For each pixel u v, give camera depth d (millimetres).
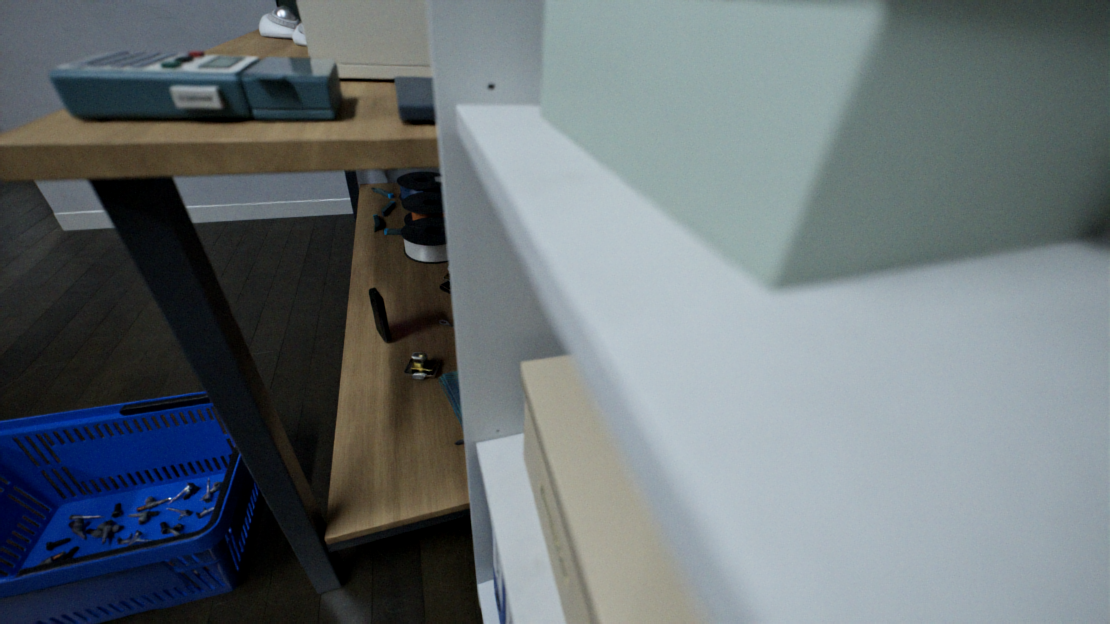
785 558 65
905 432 87
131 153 316
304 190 1876
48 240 1623
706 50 135
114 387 1090
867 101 99
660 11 153
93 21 1408
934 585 64
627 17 173
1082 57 116
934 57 99
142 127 339
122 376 1121
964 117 113
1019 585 64
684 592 264
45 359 1150
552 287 134
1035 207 150
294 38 771
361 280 1264
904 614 60
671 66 152
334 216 1948
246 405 500
